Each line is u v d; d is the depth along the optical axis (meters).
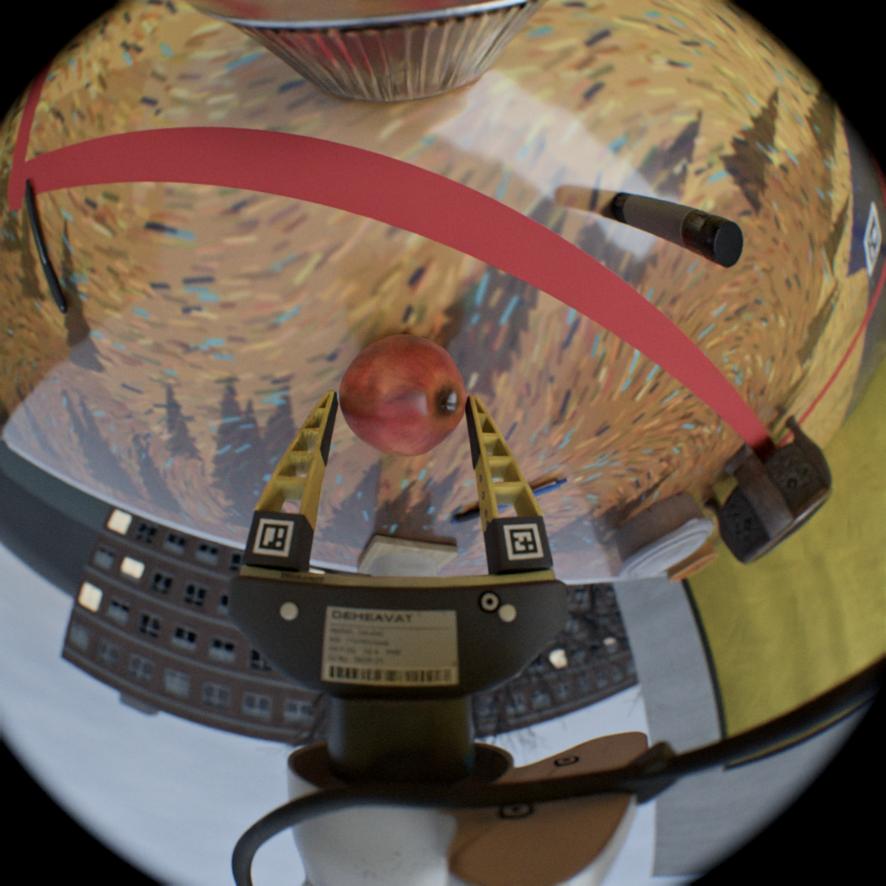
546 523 0.380
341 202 0.135
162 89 0.058
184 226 0.127
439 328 0.192
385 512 0.339
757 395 0.236
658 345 0.199
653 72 0.063
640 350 0.202
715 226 0.069
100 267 0.125
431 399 0.147
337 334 0.191
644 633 1.203
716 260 0.077
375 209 0.139
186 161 0.099
